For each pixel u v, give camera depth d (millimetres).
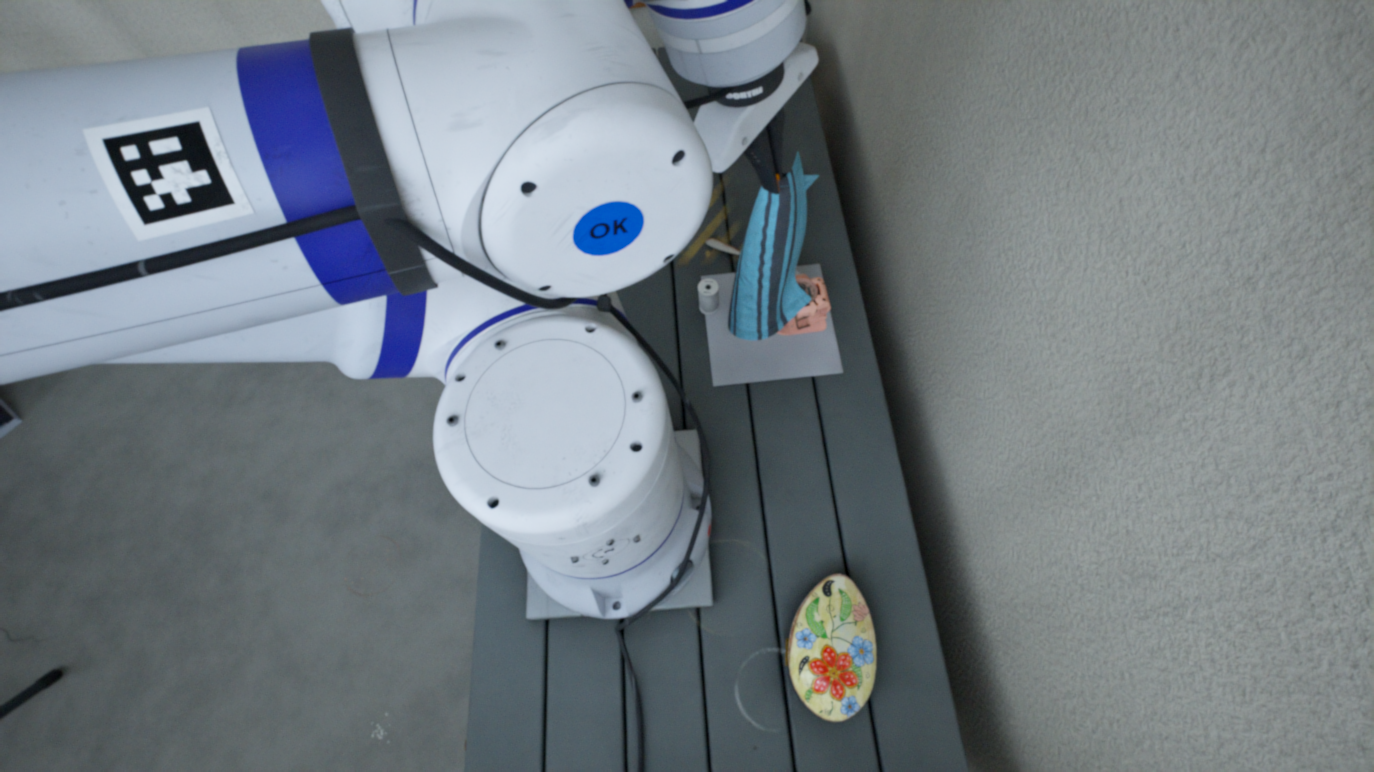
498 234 238
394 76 219
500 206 229
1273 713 314
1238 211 306
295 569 1234
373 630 1174
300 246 221
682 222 269
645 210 255
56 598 1241
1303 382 281
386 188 215
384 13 304
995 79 525
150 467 1352
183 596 1226
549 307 281
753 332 678
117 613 1220
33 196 192
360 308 432
